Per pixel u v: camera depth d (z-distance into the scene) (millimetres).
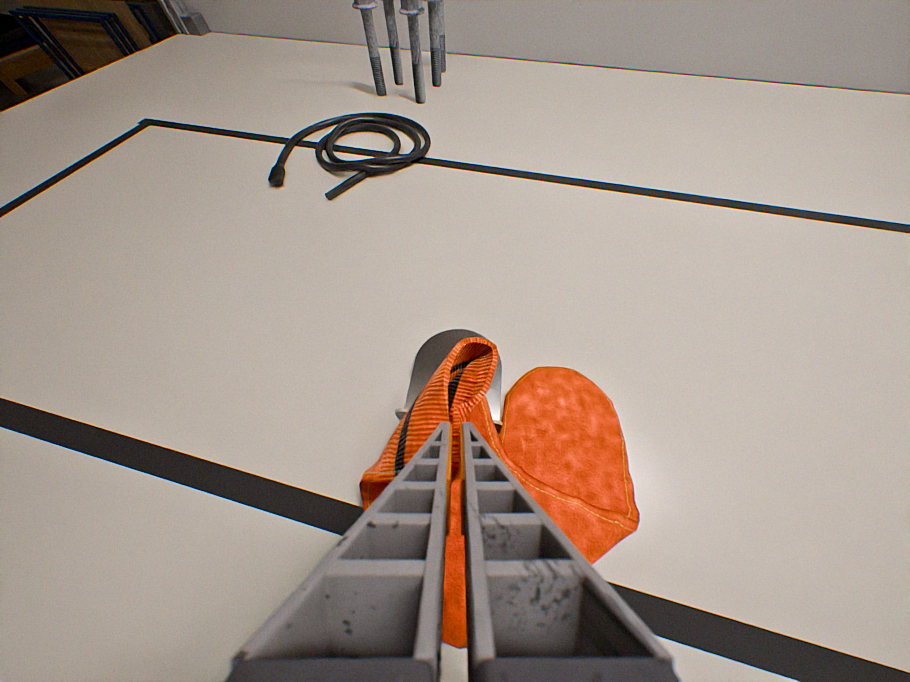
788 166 348
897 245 279
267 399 202
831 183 330
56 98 446
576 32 479
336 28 550
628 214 303
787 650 139
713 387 206
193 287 254
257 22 572
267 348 223
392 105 432
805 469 179
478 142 377
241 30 590
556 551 59
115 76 488
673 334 229
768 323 234
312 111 422
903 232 288
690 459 182
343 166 326
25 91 2485
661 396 203
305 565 156
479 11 486
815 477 177
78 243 283
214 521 166
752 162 353
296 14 548
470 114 417
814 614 145
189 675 135
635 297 248
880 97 443
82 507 170
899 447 186
